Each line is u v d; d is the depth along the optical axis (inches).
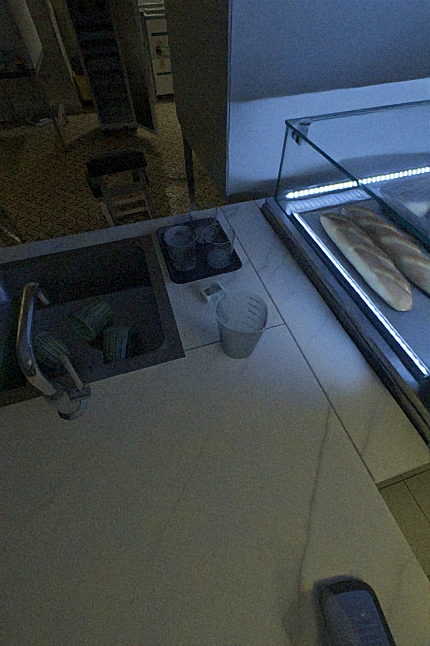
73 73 150.65
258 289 26.88
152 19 137.90
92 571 15.07
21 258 30.00
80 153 125.42
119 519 16.40
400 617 13.89
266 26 25.92
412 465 17.83
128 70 116.15
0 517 16.54
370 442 18.67
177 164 118.01
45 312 33.95
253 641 13.49
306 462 18.02
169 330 24.13
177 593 14.51
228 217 33.82
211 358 22.56
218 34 27.67
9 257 30.13
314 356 22.53
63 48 142.80
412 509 46.41
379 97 34.15
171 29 42.95
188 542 15.73
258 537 15.81
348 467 17.82
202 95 36.97
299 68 29.29
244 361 22.36
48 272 30.53
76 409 19.64
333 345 23.10
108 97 135.46
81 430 19.40
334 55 29.33
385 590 14.46
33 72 103.70
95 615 14.08
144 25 143.85
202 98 37.28
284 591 14.50
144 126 129.83
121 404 20.44
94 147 128.82
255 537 15.81
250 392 20.83
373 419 19.55
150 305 34.35
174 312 25.38
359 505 16.63
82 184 109.53
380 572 14.87
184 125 50.71
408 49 31.01
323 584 14.63
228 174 35.95
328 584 14.63
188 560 15.27
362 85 32.48
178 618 13.98
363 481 17.35
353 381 21.22
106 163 73.62
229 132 32.07
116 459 18.29
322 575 14.84
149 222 33.46
